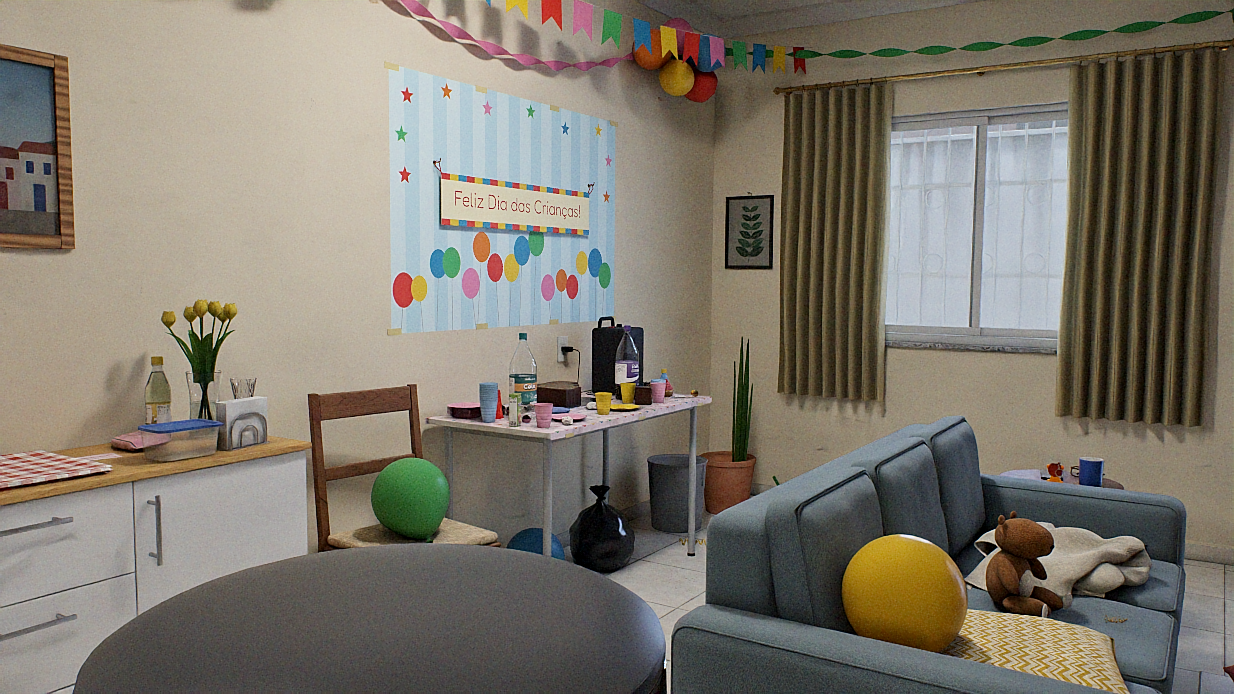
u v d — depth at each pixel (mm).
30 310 2406
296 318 3098
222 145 2839
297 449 2576
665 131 5049
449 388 3731
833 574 1971
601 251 4588
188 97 2739
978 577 2616
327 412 3067
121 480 2165
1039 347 4674
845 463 2584
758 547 1950
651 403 4012
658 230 5040
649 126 4909
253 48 2912
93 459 2345
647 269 4965
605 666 208
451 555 272
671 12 5000
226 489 2410
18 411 2394
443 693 188
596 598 242
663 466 4674
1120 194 4334
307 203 3112
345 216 3249
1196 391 4234
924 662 1689
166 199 2698
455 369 3756
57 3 2423
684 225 5279
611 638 220
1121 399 4412
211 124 2805
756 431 5499
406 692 187
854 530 2102
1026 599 2351
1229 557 4252
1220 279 4210
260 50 2933
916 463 2572
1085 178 4406
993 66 4592
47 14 2404
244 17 2880
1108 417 4412
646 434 5043
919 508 2517
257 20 2919
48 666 2060
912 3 4837
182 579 2320
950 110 4795
